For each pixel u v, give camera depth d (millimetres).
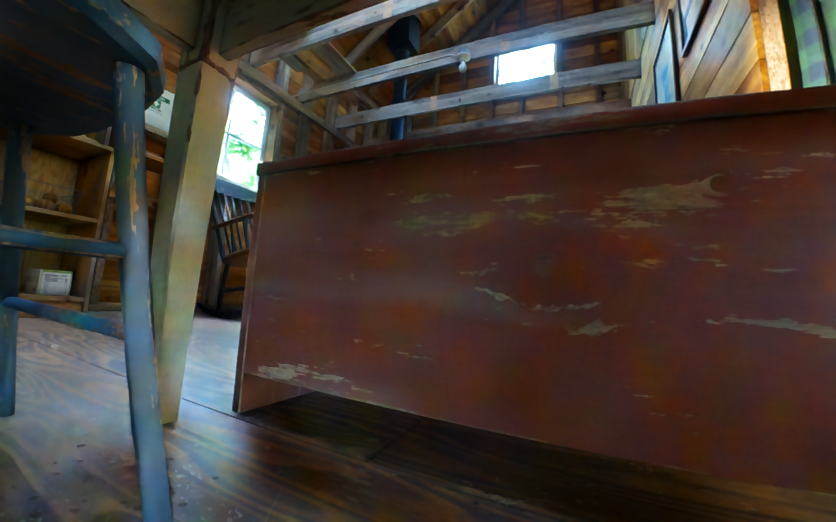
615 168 380
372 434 545
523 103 4383
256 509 330
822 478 270
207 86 552
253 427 532
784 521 341
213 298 2698
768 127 321
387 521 329
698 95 1416
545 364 385
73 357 851
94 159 1815
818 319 287
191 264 542
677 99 1668
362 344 493
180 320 528
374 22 2365
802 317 292
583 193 391
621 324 358
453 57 2741
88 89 343
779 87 884
